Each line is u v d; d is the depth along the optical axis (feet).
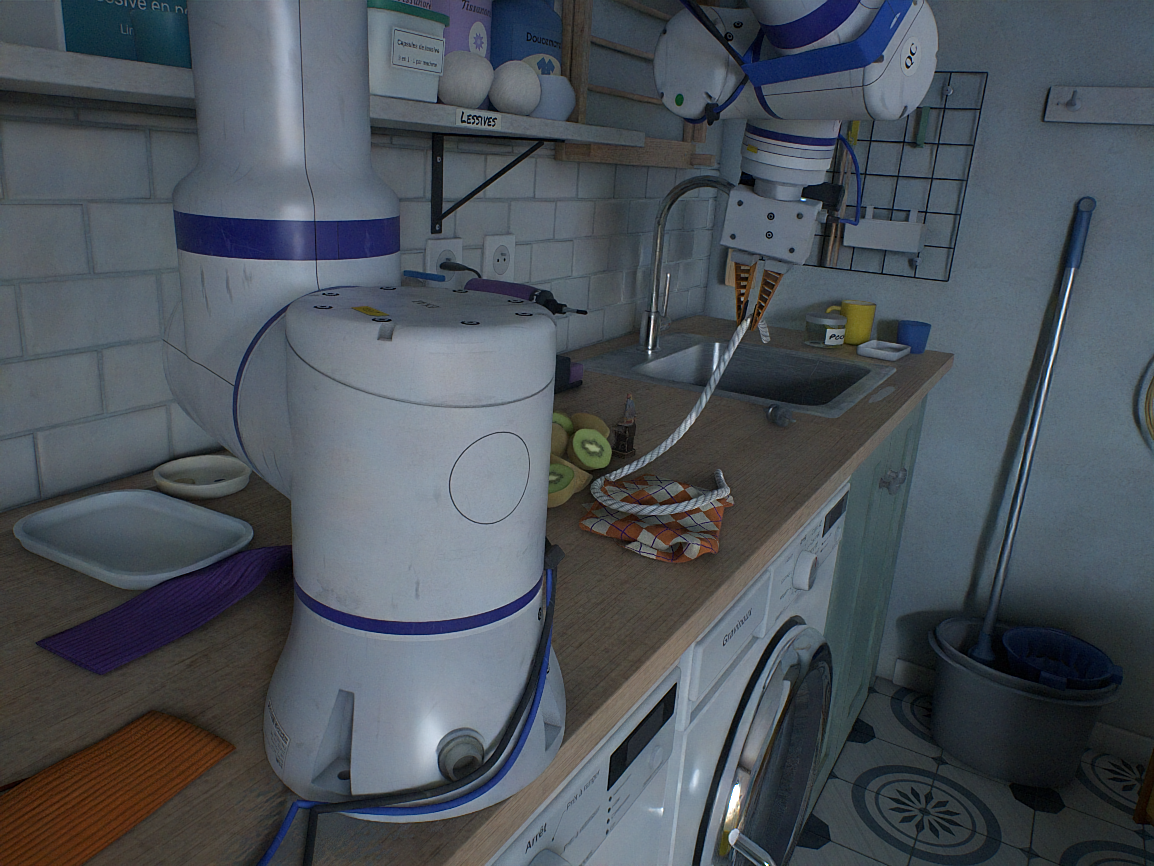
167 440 3.361
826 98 2.475
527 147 5.001
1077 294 6.359
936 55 6.477
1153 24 5.804
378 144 4.002
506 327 1.545
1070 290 6.261
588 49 5.077
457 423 1.525
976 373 6.817
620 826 2.543
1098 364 6.390
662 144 6.313
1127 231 6.125
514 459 1.618
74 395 3.010
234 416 1.880
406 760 1.647
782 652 3.663
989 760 6.529
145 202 3.095
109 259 3.017
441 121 3.122
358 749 1.651
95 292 3.001
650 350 5.962
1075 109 6.066
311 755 1.683
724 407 4.748
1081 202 6.223
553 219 5.386
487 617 1.676
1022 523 6.890
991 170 6.461
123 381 3.153
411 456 1.523
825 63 2.385
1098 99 5.996
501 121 3.420
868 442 4.347
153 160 3.084
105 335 3.062
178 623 2.269
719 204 7.554
